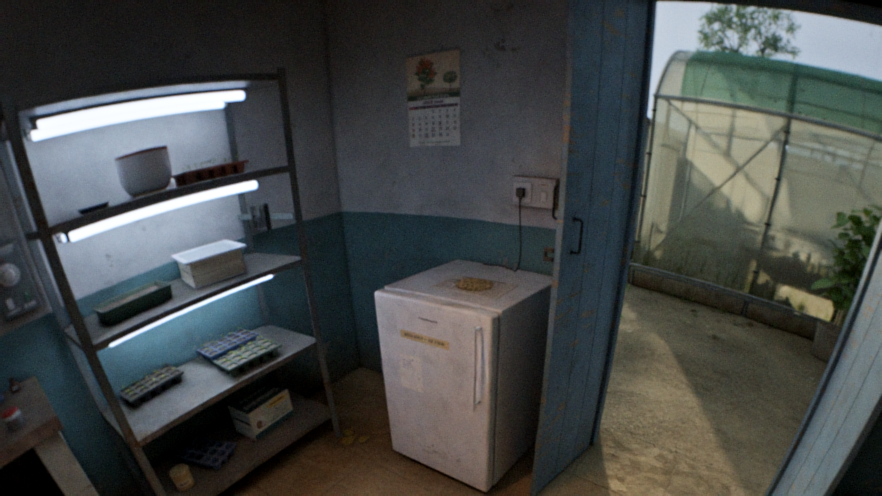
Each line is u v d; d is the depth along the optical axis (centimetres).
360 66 166.5
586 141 110.7
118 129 116.7
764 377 293.0
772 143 289.0
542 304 170.9
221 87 114.7
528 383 188.1
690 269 405.2
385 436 233.3
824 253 314.6
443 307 151.2
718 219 360.1
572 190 117.1
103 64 98.9
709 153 328.1
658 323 364.0
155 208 120.7
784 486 158.7
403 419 199.1
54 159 103.1
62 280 96.1
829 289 298.9
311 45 160.6
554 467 198.9
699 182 350.0
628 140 126.7
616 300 175.8
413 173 189.7
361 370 291.2
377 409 253.5
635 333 343.8
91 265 132.9
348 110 185.5
